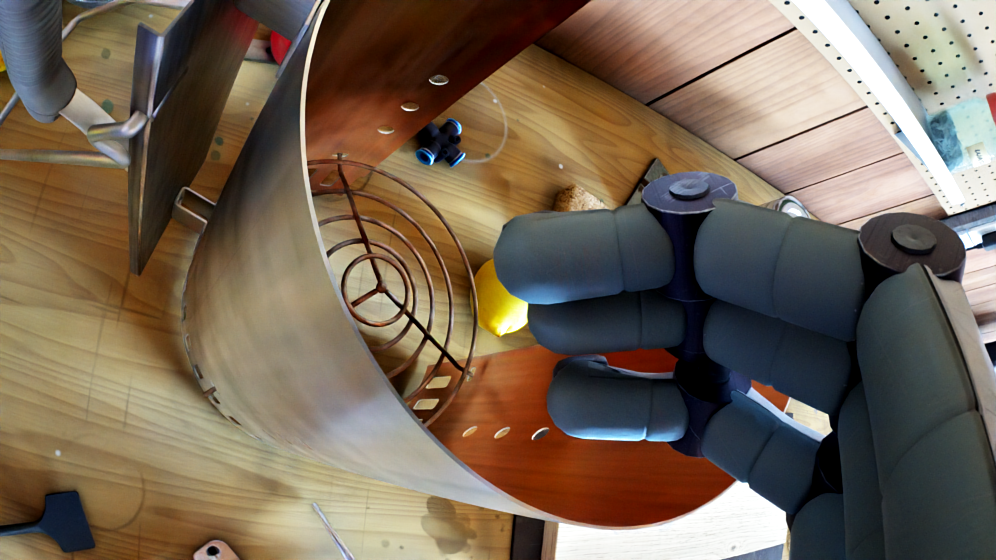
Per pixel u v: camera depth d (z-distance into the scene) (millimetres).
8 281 295
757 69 571
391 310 446
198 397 355
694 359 94
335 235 435
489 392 354
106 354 327
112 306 336
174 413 344
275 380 172
